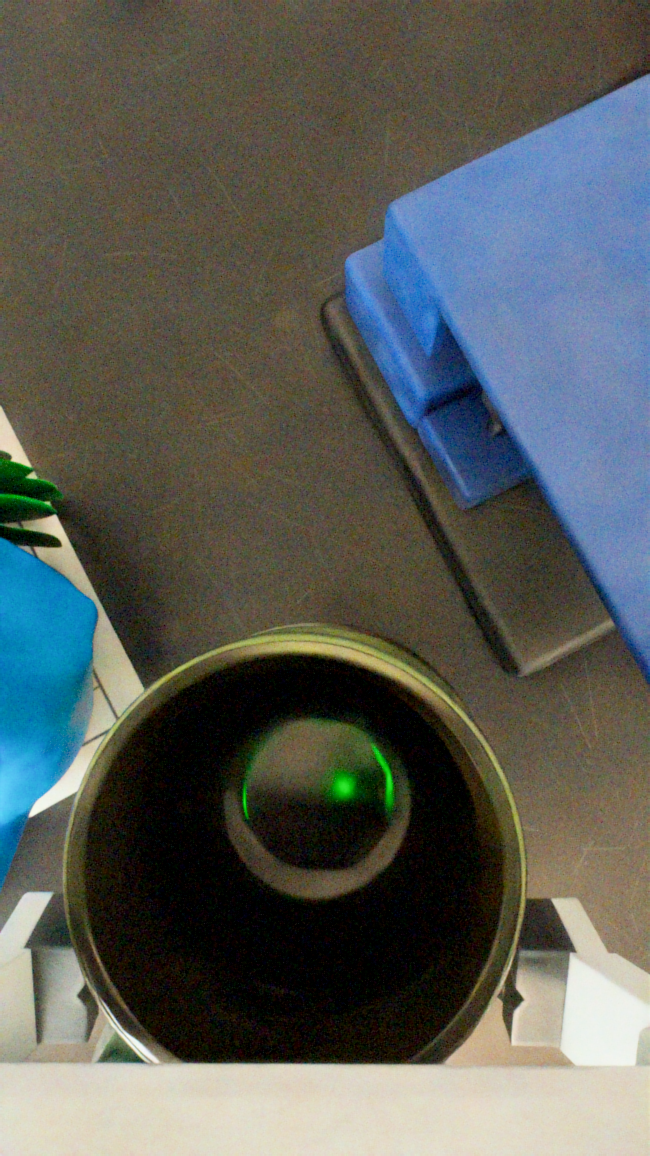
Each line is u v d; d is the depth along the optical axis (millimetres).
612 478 153
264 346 234
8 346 237
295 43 246
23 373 236
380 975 160
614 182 161
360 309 202
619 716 217
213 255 238
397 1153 80
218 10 249
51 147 245
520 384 156
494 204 161
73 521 229
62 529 229
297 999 153
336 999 153
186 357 234
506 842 117
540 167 162
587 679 218
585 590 207
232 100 244
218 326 235
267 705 207
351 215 238
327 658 122
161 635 224
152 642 224
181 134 244
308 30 247
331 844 204
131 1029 116
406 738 204
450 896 174
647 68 241
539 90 241
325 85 244
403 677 121
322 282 236
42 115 246
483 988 115
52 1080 88
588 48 242
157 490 230
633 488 153
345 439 229
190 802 200
